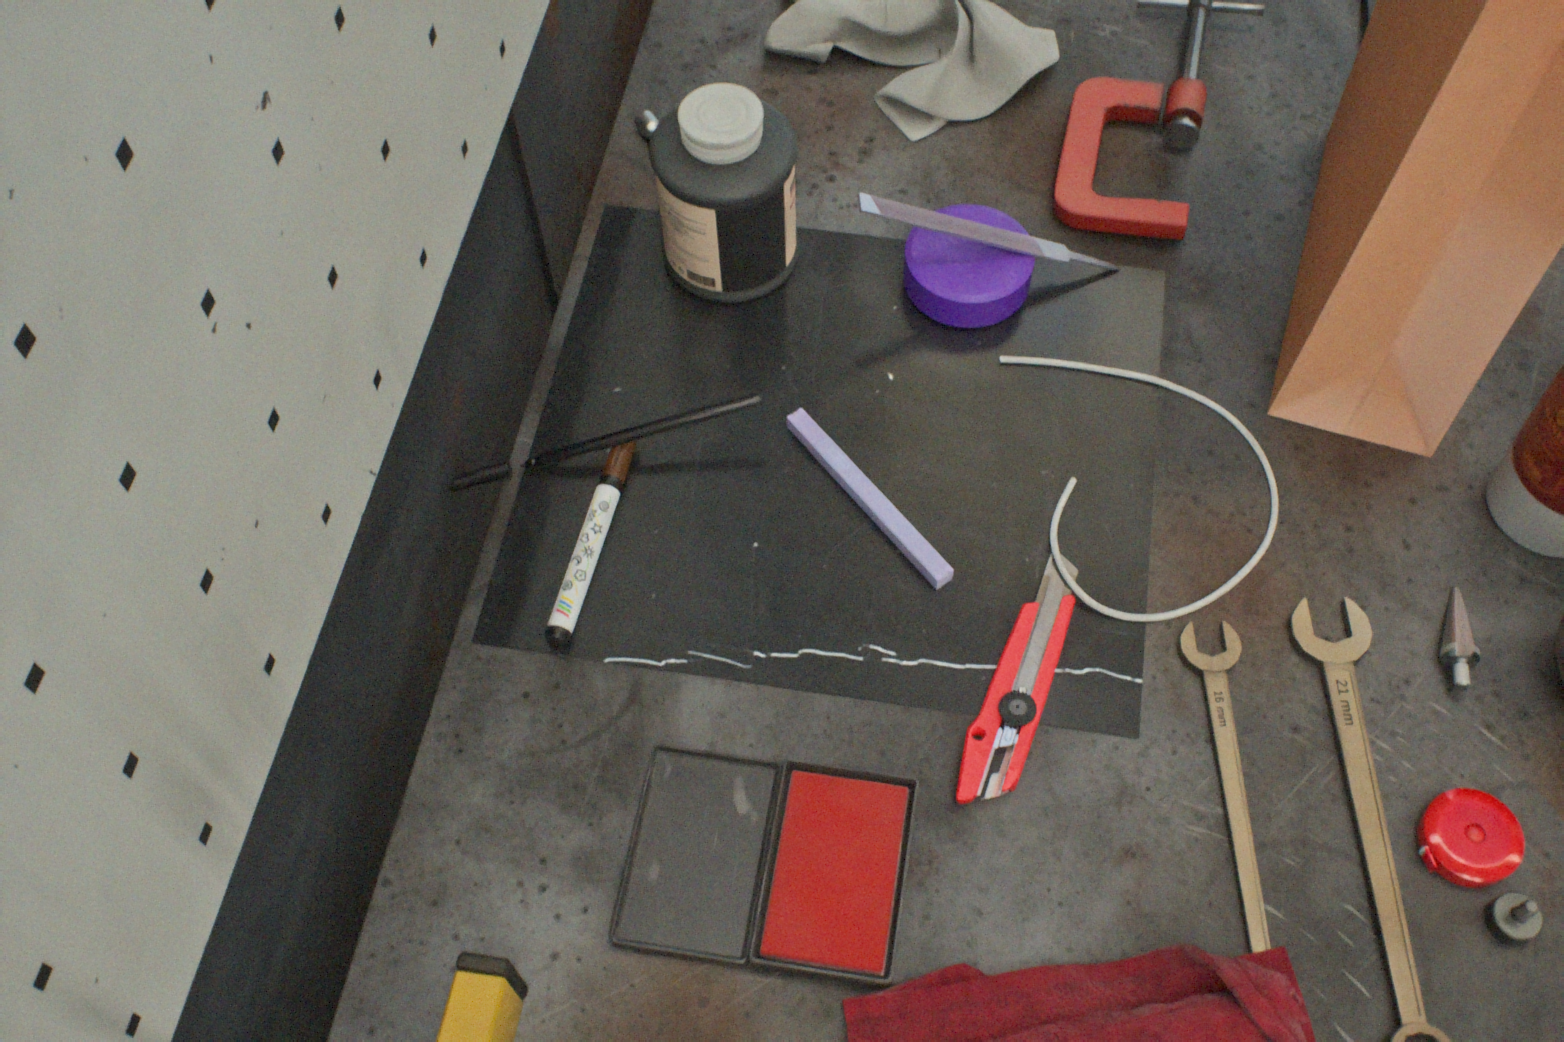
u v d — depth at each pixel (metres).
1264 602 0.866
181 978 0.599
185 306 0.531
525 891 0.783
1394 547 0.884
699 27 1.109
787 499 0.901
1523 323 0.967
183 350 0.534
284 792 0.729
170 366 0.526
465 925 0.774
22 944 0.485
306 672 0.735
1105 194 1.024
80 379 0.474
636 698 0.838
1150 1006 0.726
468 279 0.892
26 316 0.442
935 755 0.820
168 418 0.530
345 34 0.629
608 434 0.900
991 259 0.957
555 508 0.899
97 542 0.496
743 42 1.100
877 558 0.881
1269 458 0.916
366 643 0.809
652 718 0.831
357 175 0.661
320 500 0.669
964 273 0.951
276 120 0.579
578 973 0.761
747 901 0.777
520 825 0.801
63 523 0.475
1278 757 0.818
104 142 0.469
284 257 0.602
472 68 0.785
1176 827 0.799
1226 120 1.059
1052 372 0.948
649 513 0.897
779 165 0.901
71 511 0.479
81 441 0.479
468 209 0.809
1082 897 0.780
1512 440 0.922
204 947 0.617
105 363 0.486
